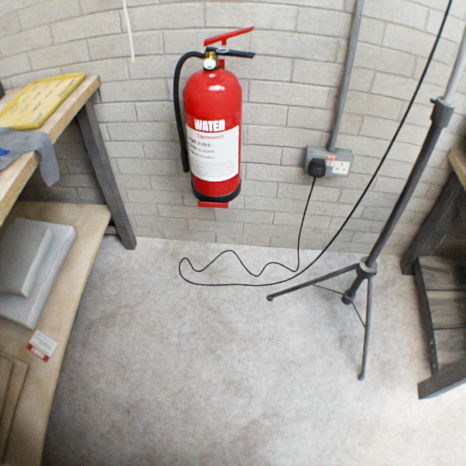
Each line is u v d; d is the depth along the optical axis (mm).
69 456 819
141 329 1155
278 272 1318
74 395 970
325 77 784
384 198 1106
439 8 551
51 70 797
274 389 1020
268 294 1238
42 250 987
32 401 733
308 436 908
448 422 874
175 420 946
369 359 1074
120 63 791
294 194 1142
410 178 640
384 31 647
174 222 1325
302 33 694
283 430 926
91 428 900
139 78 831
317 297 1245
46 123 653
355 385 1015
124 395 991
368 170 1017
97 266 1324
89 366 1048
